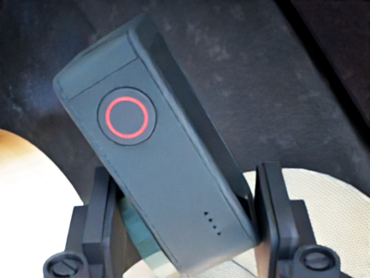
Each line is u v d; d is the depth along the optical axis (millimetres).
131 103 148
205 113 186
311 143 295
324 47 276
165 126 151
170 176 158
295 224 156
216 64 310
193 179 158
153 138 153
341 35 269
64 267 153
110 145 154
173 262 171
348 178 291
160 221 165
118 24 338
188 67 321
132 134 152
